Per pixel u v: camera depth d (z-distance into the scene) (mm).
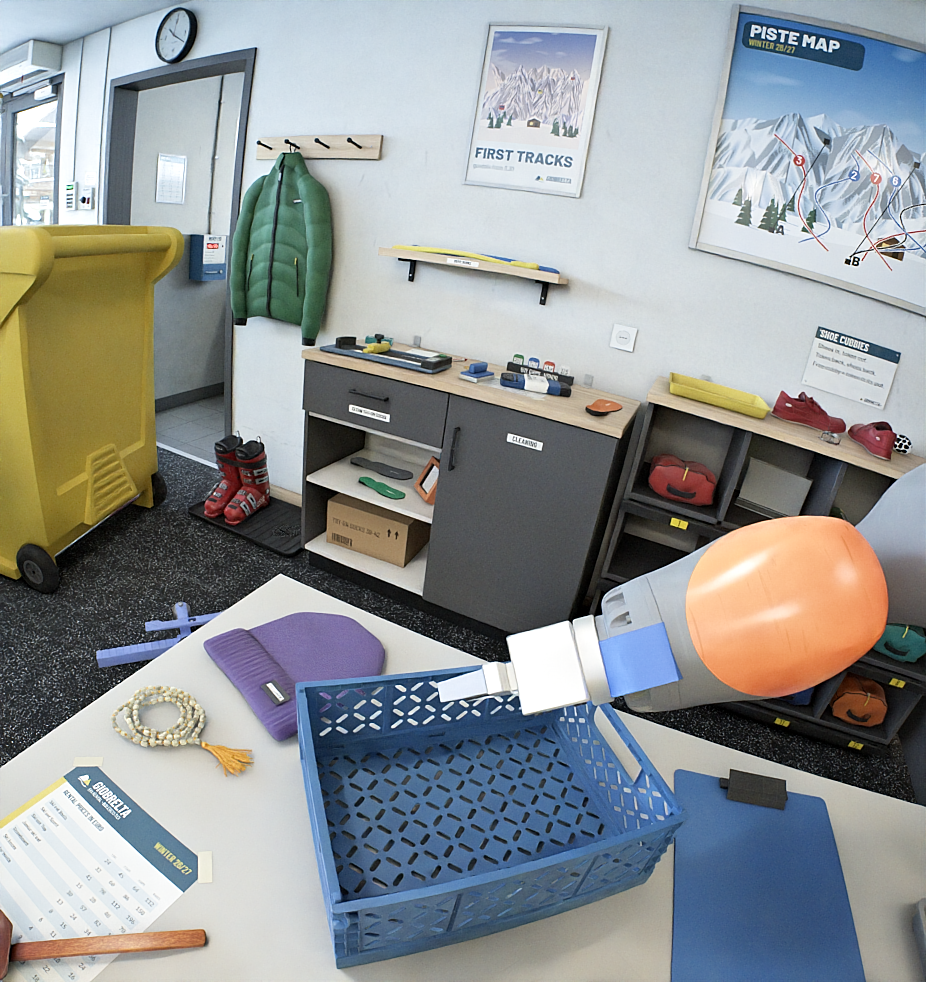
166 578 2035
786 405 1539
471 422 1713
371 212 2062
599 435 1568
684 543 2007
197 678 692
